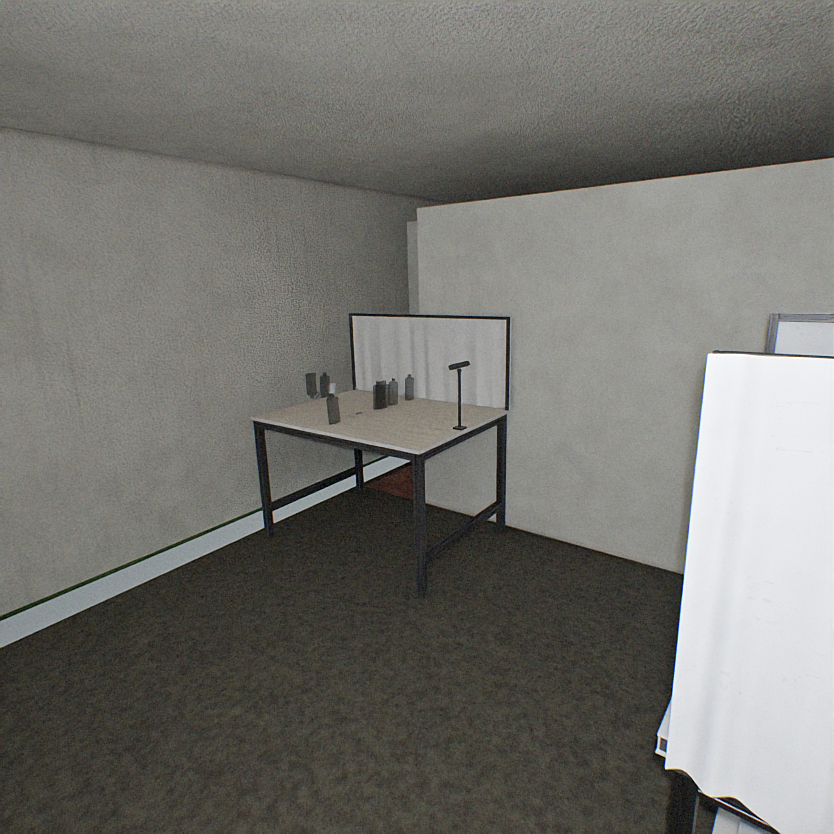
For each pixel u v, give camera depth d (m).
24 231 2.799
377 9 1.601
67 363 3.035
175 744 2.096
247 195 3.812
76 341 3.058
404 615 2.860
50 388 2.984
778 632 0.802
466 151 3.448
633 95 2.441
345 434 3.103
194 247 3.547
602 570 3.243
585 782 1.895
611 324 3.105
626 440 3.194
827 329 1.395
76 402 3.097
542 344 3.385
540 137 3.145
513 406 3.601
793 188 2.485
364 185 4.599
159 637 2.734
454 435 3.040
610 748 2.028
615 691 2.303
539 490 3.616
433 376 3.885
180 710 2.262
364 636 2.700
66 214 2.941
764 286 2.629
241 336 3.917
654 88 2.355
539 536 3.685
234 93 2.280
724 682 0.851
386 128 2.872
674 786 0.984
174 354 3.530
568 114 2.706
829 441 0.715
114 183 3.113
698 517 0.826
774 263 2.587
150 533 3.552
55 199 2.891
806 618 0.769
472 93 2.358
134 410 3.367
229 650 2.624
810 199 2.457
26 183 2.780
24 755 2.064
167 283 3.434
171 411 3.562
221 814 1.815
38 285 2.878
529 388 3.503
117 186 3.128
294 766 1.987
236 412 3.964
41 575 3.065
